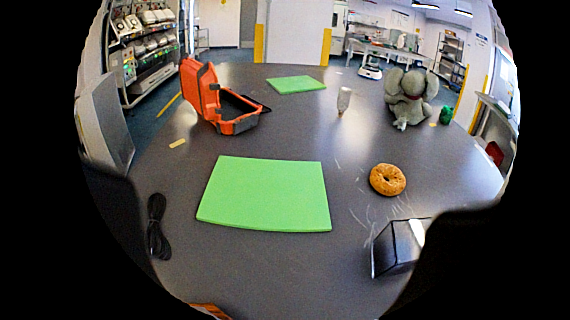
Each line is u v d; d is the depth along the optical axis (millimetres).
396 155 468
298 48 1253
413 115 600
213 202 293
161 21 2593
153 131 1764
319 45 1258
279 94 768
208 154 418
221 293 147
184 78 482
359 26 6358
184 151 413
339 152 472
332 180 385
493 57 1417
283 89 791
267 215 287
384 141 526
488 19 1184
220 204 292
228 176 355
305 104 704
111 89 997
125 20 1650
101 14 917
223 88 668
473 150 480
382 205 323
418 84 547
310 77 970
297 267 213
